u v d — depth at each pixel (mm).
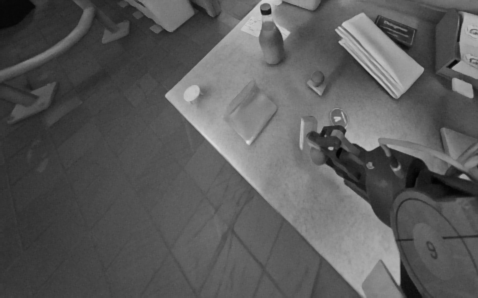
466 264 111
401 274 154
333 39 608
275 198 344
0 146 1189
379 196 196
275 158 387
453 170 166
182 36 1797
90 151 1138
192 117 457
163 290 761
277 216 892
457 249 116
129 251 841
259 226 873
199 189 981
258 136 419
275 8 739
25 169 1091
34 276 806
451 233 120
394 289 132
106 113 1301
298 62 552
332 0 754
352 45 535
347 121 427
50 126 1260
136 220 911
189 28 1872
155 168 1057
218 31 1817
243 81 519
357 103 457
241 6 2079
